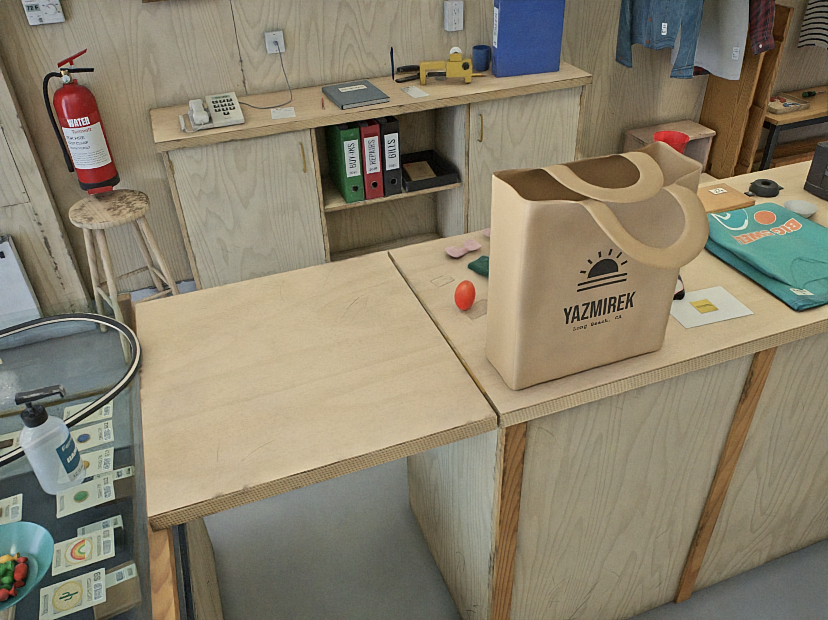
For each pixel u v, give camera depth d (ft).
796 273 4.894
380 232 11.067
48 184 8.999
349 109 8.675
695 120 12.247
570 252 3.622
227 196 8.673
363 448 3.706
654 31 9.754
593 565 5.342
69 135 8.338
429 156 10.543
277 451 3.710
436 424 3.836
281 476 3.564
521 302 3.664
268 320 4.719
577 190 3.366
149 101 8.916
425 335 4.517
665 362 4.207
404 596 6.340
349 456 3.662
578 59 10.771
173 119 8.594
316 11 9.037
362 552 6.744
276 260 9.407
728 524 5.776
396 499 7.265
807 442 5.481
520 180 3.708
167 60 8.729
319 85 9.552
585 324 3.927
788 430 5.269
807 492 5.976
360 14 9.252
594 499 4.833
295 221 9.190
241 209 8.832
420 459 6.233
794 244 5.085
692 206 3.315
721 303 4.692
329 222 10.646
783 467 5.568
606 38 10.744
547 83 9.322
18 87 8.316
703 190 6.007
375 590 6.400
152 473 3.611
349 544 6.825
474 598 5.541
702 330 4.458
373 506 7.200
